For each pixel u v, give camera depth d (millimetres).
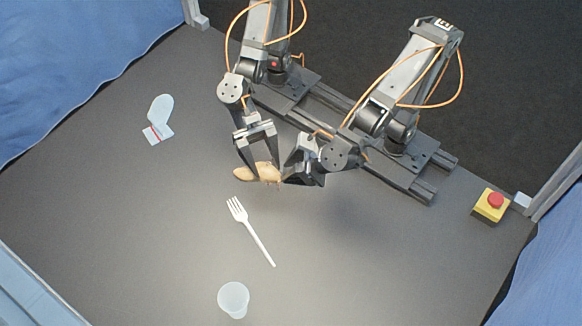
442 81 2560
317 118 1498
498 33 2743
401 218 1321
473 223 1311
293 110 1468
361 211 1333
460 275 1236
